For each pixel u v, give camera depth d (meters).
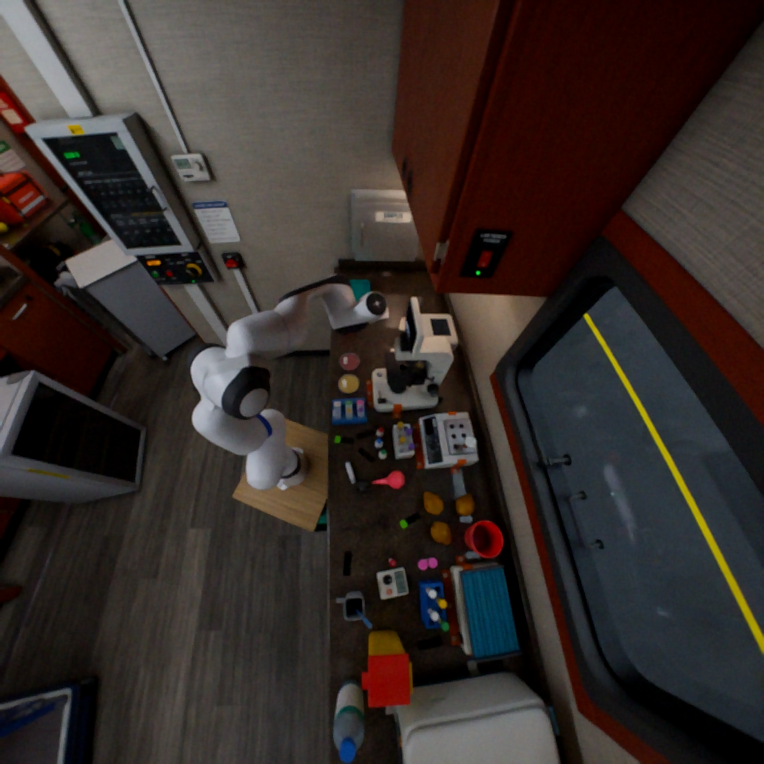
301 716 1.127
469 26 0.288
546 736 0.457
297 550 1.523
